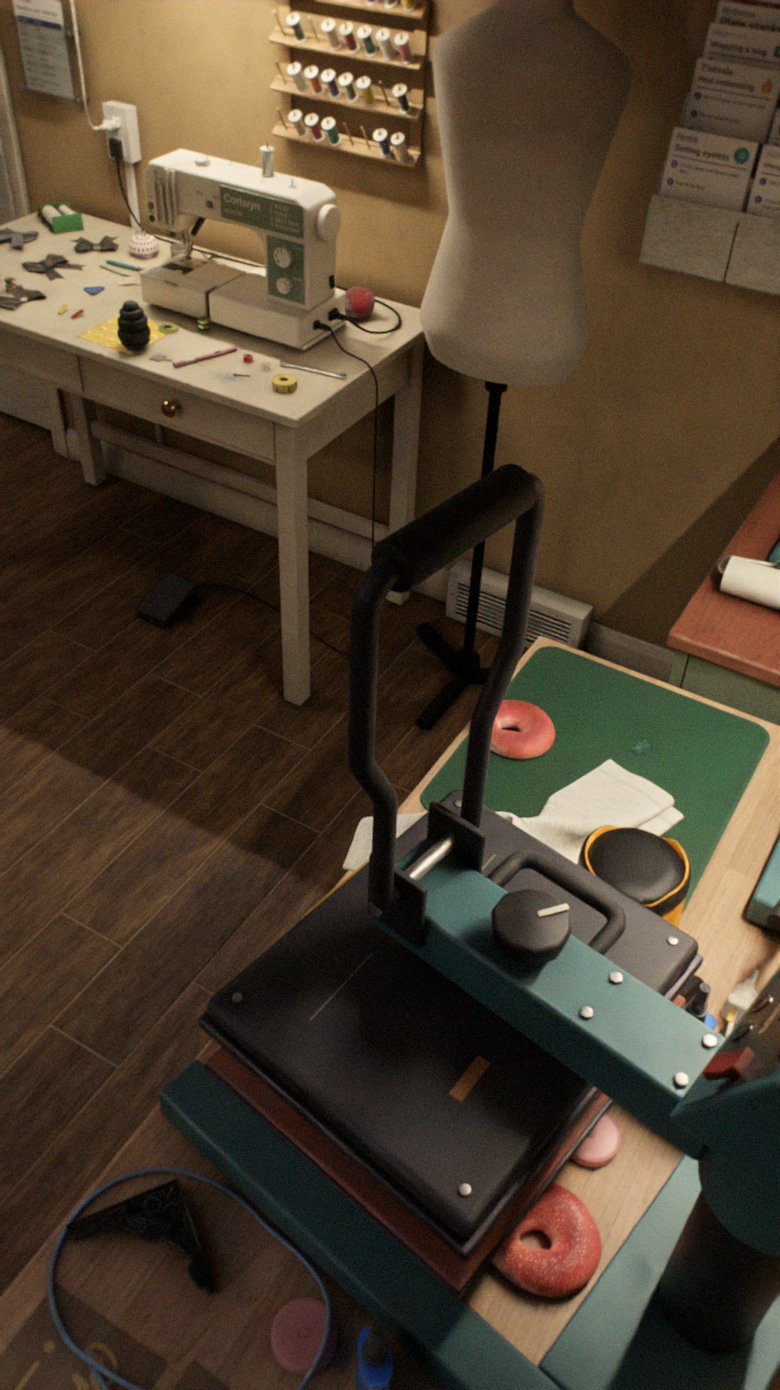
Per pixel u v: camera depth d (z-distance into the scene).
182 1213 0.919
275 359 2.241
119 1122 1.834
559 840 1.219
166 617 2.762
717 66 1.837
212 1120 0.946
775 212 1.853
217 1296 0.892
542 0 1.726
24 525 3.089
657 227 1.939
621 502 2.477
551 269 1.937
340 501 2.907
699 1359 0.825
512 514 0.642
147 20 2.424
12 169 2.837
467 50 1.766
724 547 2.408
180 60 2.436
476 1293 0.900
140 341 2.218
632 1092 0.733
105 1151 1.798
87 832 2.285
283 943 0.871
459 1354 0.822
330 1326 0.864
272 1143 0.933
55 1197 1.742
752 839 1.265
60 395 3.232
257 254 2.612
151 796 2.364
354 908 0.897
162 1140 0.984
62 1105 1.853
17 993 2.005
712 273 1.934
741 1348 0.832
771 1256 0.720
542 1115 0.774
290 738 2.507
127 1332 0.871
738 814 1.293
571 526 2.580
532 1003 0.760
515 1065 0.801
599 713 1.407
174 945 2.090
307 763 2.451
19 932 2.101
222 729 2.521
